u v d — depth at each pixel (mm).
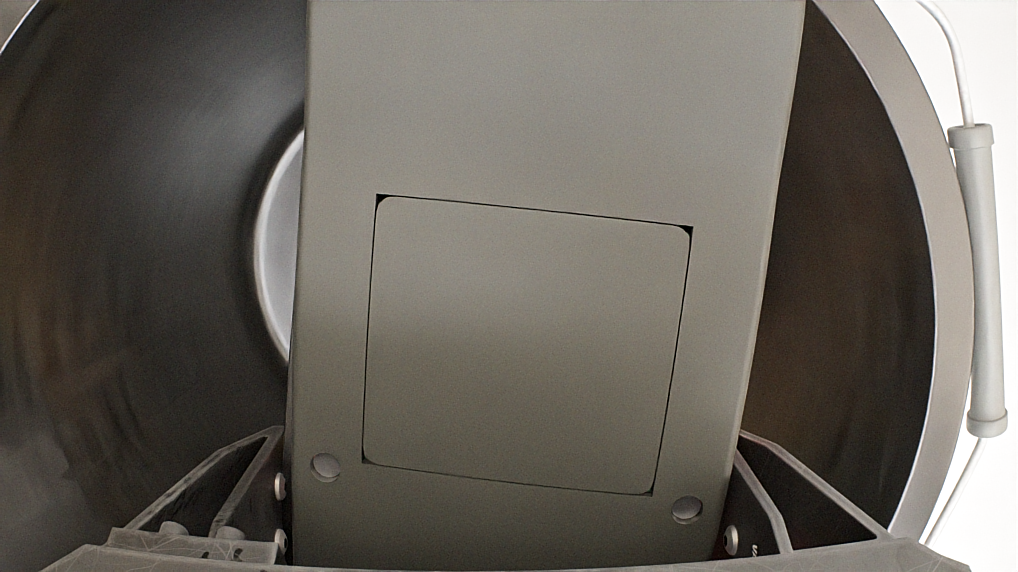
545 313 119
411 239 119
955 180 183
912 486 200
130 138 261
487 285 119
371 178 117
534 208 116
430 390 123
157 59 238
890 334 213
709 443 121
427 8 107
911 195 186
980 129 177
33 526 220
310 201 119
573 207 116
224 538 83
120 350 292
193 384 346
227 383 377
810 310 258
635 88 109
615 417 121
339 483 127
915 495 201
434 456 125
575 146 114
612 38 107
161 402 315
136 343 305
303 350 123
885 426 214
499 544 127
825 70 192
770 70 106
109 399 278
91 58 204
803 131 223
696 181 114
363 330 122
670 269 116
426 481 126
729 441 121
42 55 181
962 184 187
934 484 201
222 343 385
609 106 111
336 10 108
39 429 233
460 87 112
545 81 110
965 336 192
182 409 329
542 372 121
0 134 185
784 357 277
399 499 127
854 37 175
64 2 171
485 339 121
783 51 105
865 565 74
